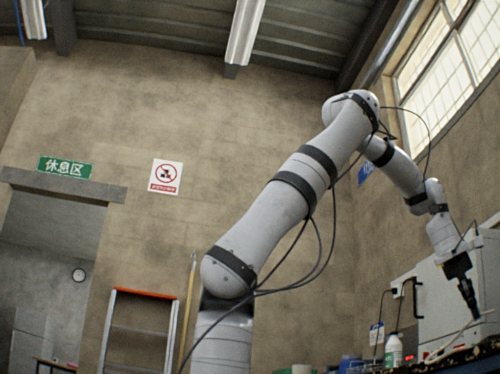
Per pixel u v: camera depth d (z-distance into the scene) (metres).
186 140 3.565
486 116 1.836
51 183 3.131
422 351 1.400
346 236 3.393
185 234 3.153
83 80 3.688
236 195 3.395
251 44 3.016
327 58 3.998
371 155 0.895
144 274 2.942
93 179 3.228
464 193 1.970
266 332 2.894
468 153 1.978
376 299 2.765
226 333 0.590
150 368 2.619
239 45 3.034
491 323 1.106
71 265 6.412
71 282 6.276
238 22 2.809
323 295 3.108
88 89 3.647
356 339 2.932
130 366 2.479
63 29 3.478
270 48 3.958
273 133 3.769
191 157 3.492
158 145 3.490
